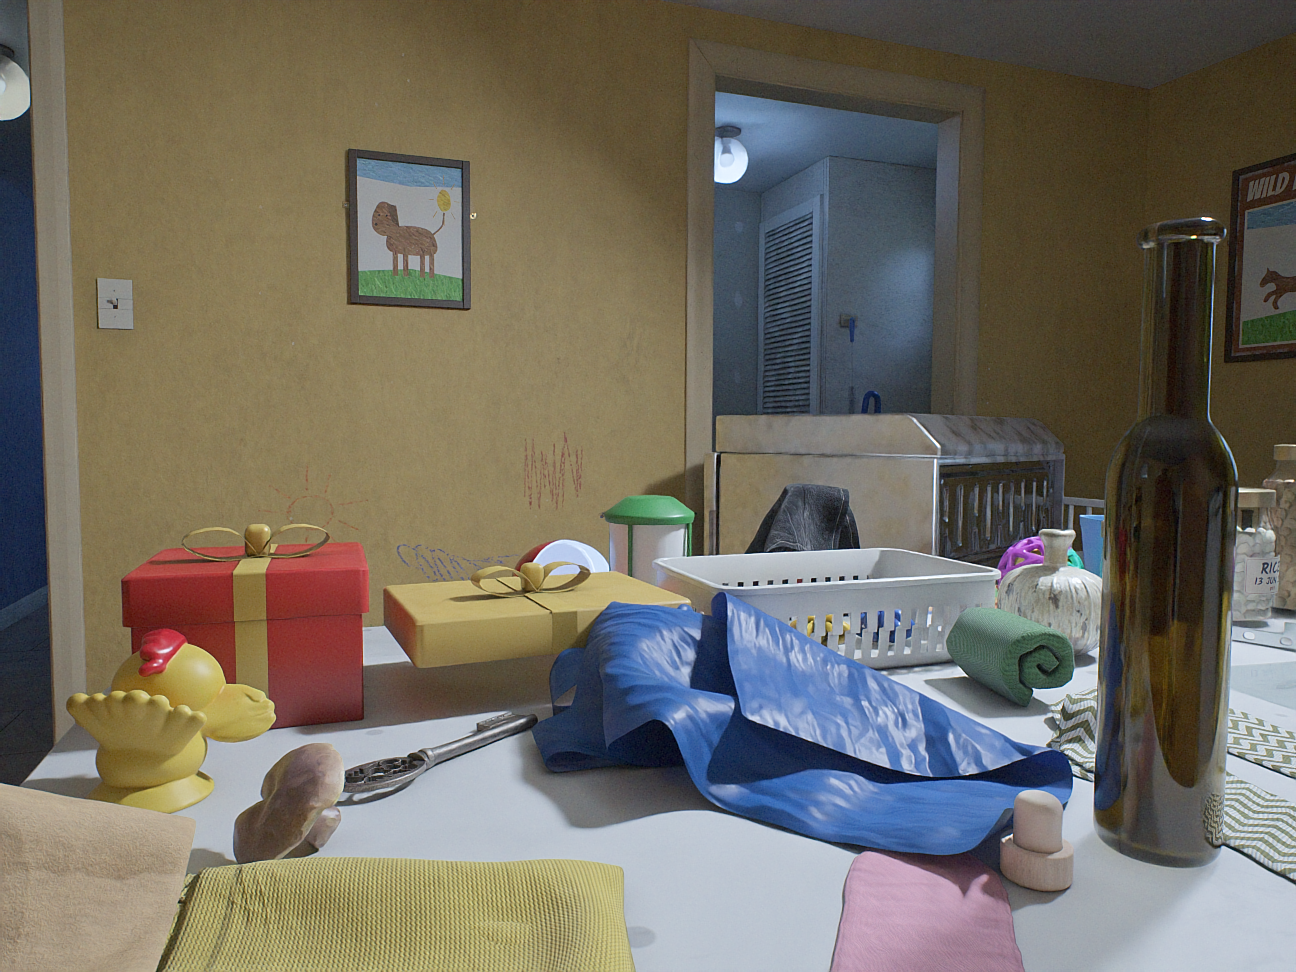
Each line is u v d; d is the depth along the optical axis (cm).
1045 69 293.1
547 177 240.0
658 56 248.5
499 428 239.7
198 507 216.1
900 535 185.9
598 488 250.2
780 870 38.1
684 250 254.6
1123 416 314.1
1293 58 263.1
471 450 237.5
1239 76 278.7
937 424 189.4
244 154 214.9
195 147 211.2
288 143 218.0
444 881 32.7
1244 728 55.6
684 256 254.7
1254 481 276.3
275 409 220.6
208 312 214.3
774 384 430.5
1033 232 296.0
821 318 391.3
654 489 255.9
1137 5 247.0
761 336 442.0
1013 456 208.9
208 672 46.8
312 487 224.6
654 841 40.7
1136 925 34.0
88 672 210.3
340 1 220.0
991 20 257.6
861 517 192.1
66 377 203.7
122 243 207.4
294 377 221.7
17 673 338.6
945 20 258.0
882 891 35.9
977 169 285.0
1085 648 72.9
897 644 70.5
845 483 194.4
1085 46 274.6
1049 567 75.2
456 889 32.5
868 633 69.4
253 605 54.4
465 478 237.5
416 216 228.5
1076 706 52.8
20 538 441.4
